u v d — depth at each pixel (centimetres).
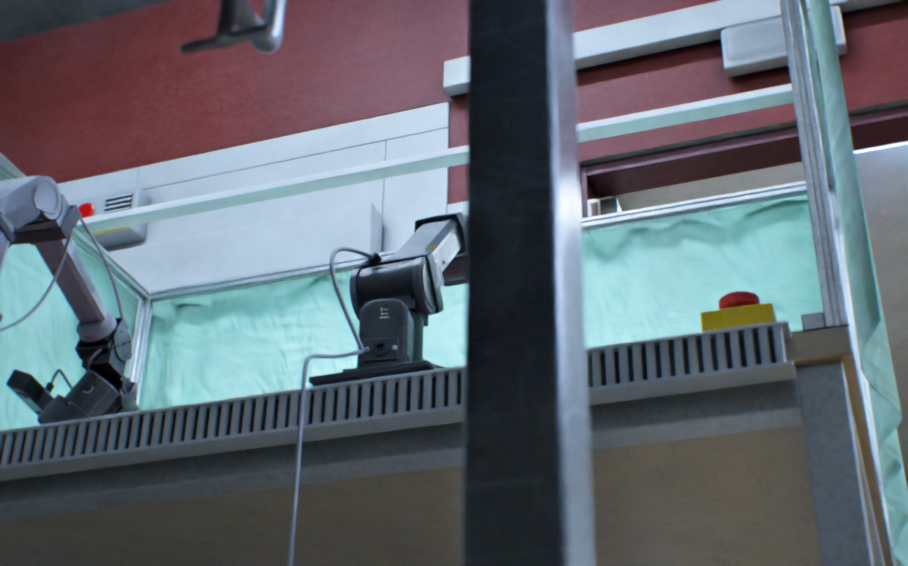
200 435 132.0
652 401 122.5
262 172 333.0
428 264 143.7
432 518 154.3
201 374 283.5
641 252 262.5
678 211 260.7
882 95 284.3
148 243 334.4
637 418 122.2
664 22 307.6
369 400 127.9
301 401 126.1
